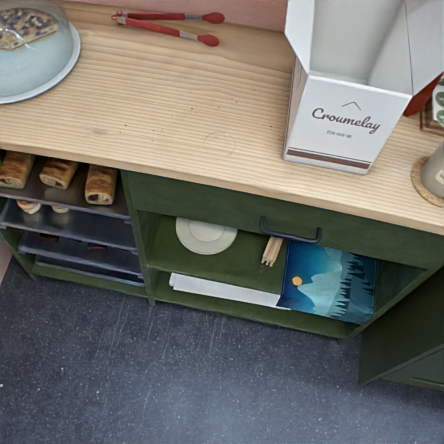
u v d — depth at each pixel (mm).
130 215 1085
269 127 874
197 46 953
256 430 1541
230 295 1586
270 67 934
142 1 981
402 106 665
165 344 1641
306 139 779
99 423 1539
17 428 1526
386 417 1561
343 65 903
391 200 821
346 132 744
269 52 951
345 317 1371
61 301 1692
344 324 1586
